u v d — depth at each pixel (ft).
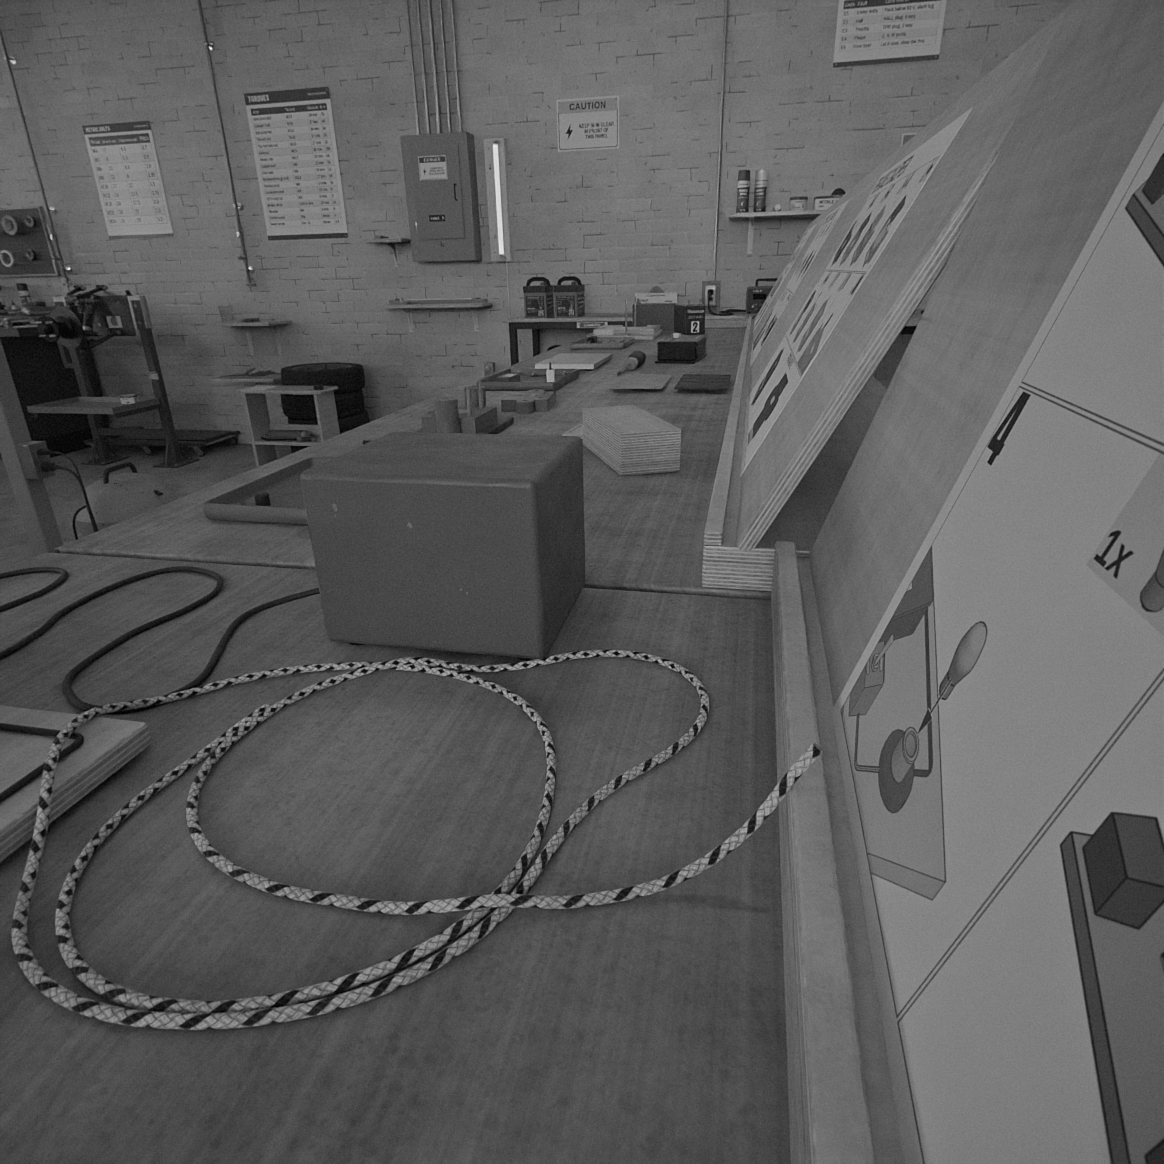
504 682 1.279
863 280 1.861
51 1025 0.707
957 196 1.320
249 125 14.852
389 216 14.955
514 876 0.851
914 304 1.339
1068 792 0.467
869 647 0.937
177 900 0.846
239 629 1.497
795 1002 0.618
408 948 0.779
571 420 3.506
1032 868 0.474
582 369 5.305
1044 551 0.602
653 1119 0.617
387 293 15.561
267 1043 0.686
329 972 0.754
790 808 0.782
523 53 13.365
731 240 13.794
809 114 12.794
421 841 0.925
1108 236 0.695
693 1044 0.675
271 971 0.757
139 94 15.098
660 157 13.527
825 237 4.157
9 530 11.855
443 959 0.752
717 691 1.236
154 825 0.964
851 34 12.241
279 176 15.107
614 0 12.772
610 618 1.505
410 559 1.294
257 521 2.139
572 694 1.238
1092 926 0.408
